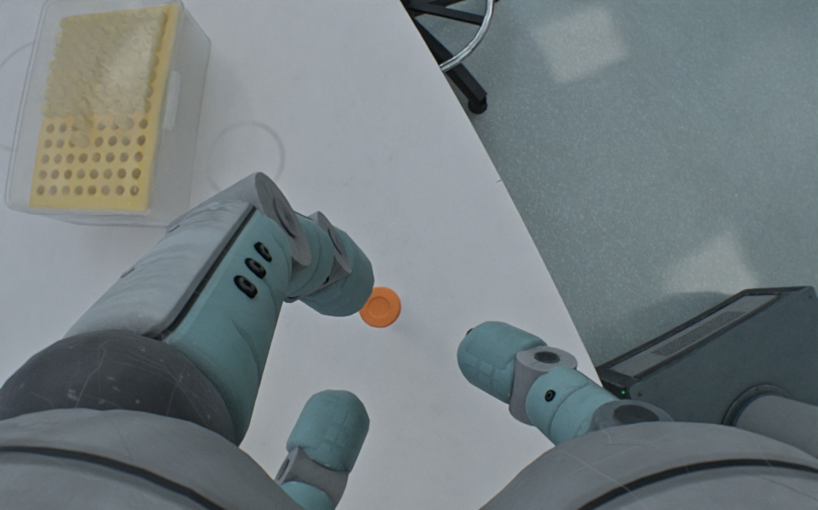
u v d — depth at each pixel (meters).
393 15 0.296
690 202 1.186
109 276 0.278
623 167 1.199
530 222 1.185
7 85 0.296
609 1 1.261
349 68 0.291
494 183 0.281
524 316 0.271
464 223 0.278
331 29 0.295
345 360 0.270
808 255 1.161
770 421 0.725
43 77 0.296
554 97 1.225
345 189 0.282
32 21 0.302
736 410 0.821
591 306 1.157
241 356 0.050
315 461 0.152
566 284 1.165
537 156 1.205
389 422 0.265
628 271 1.166
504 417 0.265
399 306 0.197
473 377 0.163
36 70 0.297
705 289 1.156
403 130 0.286
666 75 1.231
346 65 0.292
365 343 0.271
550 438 0.130
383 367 0.269
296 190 0.282
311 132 0.286
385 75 0.290
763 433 0.724
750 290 1.055
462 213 0.279
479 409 0.265
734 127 1.211
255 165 0.285
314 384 0.268
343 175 0.283
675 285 1.159
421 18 1.258
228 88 0.291
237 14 0.298
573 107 1.221
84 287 0.277
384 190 0.281
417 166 0.283
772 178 1.191
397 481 0.261
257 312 0.060
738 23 1.253
